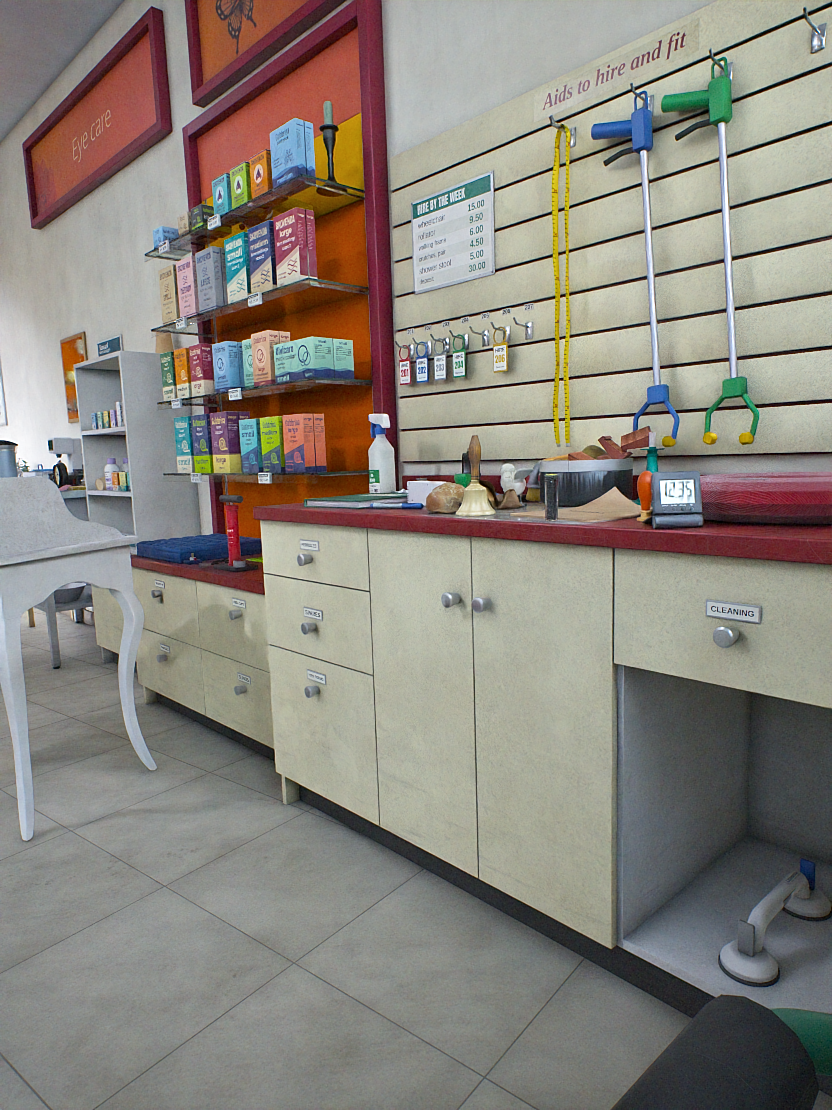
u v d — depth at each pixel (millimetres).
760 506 1133
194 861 1869
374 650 1734
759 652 1078
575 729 1336
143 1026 1334
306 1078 1211
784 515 1121
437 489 1579
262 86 2602
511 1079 1196
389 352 2333
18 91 4121
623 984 1396
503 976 1426
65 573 2100
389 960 1481
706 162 1564
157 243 2849
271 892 1724
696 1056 225
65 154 3990
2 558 1898
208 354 2729
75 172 3925
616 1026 1297
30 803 2023
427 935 1553
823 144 1399
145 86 3262
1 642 1926
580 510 1487
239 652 2414
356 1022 1324
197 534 3433
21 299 4858
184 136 3000
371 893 1706
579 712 1325
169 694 2857
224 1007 1372
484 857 1549
